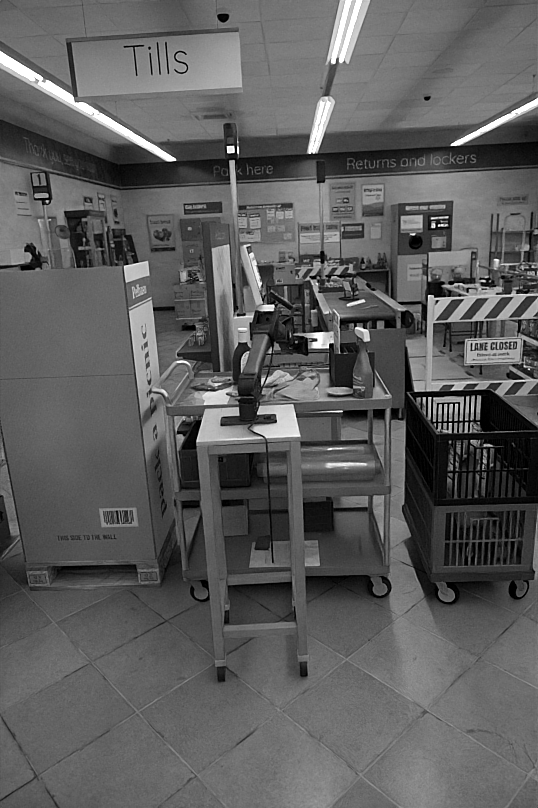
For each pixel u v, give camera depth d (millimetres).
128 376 2338
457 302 4235
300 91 7469
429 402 4447
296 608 1972
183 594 2551
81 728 1877
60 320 2284
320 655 2147
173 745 1798
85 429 2408
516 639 2180
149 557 2567
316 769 1695
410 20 5058
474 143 11222
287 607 2430
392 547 2843
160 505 2663
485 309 4242
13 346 2319
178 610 2444
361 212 11630
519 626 2249
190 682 2048
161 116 8606
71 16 4594
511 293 6091
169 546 2801
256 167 11456
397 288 11191
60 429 2411
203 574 2419
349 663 2100
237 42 3341
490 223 11621
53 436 2421
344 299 5328
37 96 7065
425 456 2369
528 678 1992
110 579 2650
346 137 11266
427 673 2036
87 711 1944
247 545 2630
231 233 11835
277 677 2051
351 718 1865
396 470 3731
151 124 9179
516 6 4849
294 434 1812
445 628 2257
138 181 11599
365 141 11275
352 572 2394
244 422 1922
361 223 11696
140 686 2041
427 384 4409
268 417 1944
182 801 1619
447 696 1933
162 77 3404
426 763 1697
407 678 2018
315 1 4535
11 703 1993
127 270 2265
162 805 1610
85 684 2062
